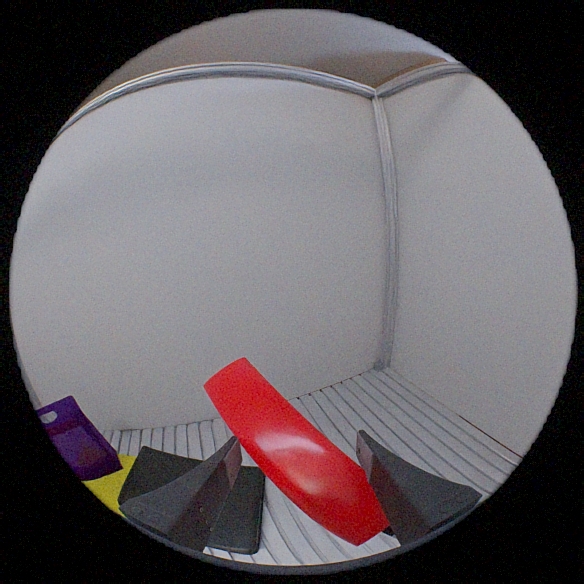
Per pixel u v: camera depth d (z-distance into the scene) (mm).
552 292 208
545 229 203
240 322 543
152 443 452
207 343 523
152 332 464
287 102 441
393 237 624
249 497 318
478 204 362
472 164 339
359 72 1020
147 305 447
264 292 548
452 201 428
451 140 363
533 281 261
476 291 415
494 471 213
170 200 414
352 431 511
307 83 439
